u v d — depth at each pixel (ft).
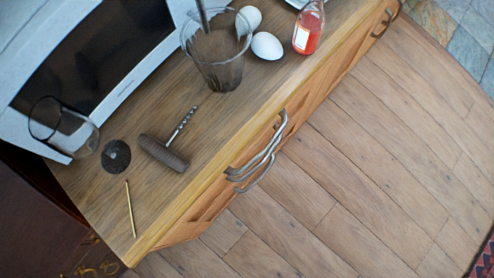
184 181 1.614
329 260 4.361
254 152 2.799
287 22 1.819
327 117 4.821
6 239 1.586
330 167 4.656
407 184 4.597
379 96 4.907
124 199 1.590
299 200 4.551
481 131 4.799
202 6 1.355
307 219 4.492
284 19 1.824
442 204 4.521
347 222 4.481
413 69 5.032
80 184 1.603
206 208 2.863
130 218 1.569
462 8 5.436
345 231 4.452
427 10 5.356
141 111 1.694
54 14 0.859
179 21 1.544
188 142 1.657
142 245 1.540
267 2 1.852
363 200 4.549
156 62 1.659
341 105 4.864
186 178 1.617
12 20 0.849
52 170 1.618
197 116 1.688
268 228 4.465
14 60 0.827
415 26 5.245
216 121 1.682
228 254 4.382
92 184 1.605
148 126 1.676
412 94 4.926
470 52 5.171
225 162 1.642
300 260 4.364
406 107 4.872
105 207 1.579
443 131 4.789
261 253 4.388
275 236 4.440
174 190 1.603
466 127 4.812
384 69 5.018
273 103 1.705
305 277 4.311
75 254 2.105
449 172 4.636
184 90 1.720
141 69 1.589
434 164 4.666
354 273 4.312
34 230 1.711
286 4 1.850
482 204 4.508
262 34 1.643
